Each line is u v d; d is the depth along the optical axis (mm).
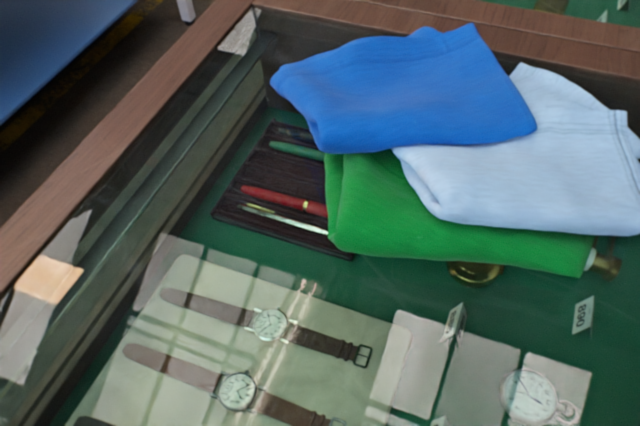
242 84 1947
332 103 395
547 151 378
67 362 497
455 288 534
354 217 345
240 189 616
